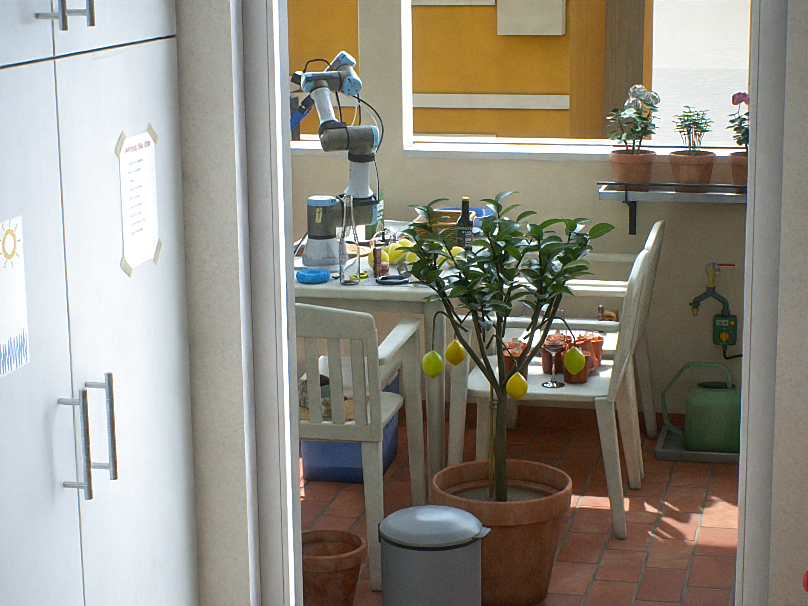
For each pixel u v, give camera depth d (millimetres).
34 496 2487
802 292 2815
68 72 2545
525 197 6162
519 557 4584
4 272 2368
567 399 5139
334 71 5473
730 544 5104
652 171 6037
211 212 3027
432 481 4691
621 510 5142
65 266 2565
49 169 2495
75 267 2595
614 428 5108
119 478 2790
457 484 4837
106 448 2735
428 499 5541
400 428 6322
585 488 5633
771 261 2875
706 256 6054
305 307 4631
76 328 2607
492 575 4603
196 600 3163
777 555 2917
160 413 2955
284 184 3153
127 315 2798
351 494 5599
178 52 2980
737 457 5838
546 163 6119
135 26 2785
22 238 2417
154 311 2911
